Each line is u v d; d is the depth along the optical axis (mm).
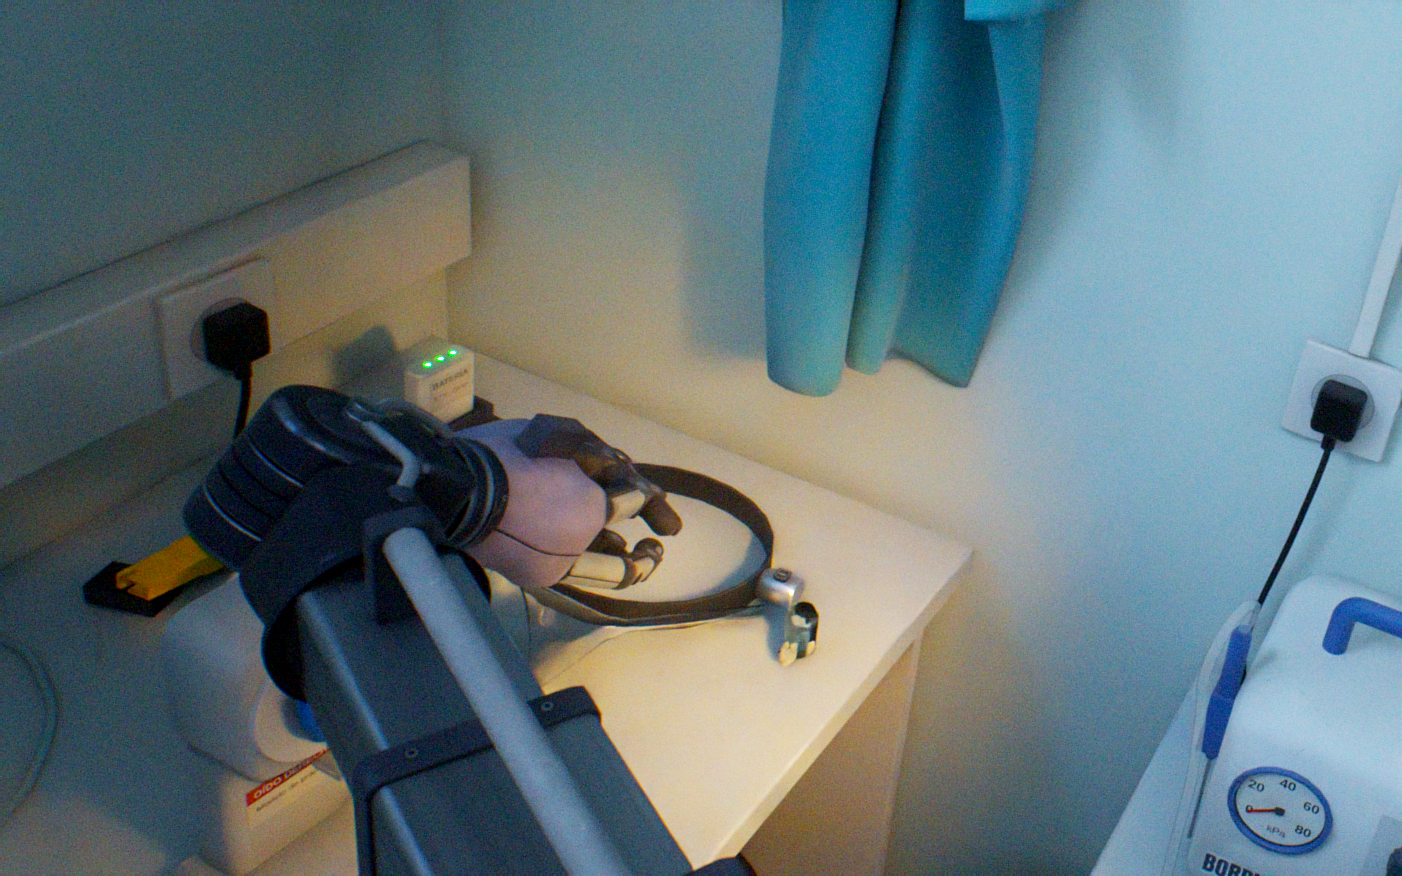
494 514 764
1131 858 1120
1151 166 1144
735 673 1128
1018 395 1264
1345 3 1052
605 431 1329
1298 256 1141
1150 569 1301
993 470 1303
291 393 674
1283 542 1252
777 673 1138
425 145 1284
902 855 1537
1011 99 1075
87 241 1029
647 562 896
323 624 586
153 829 913
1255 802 1042
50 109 972
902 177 1111
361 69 1205
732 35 1196
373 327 1316
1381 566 1236
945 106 1130
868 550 1280
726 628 1165
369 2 1189
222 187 1118
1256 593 1281
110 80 1005
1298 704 1032
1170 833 1149
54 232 1004
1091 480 1280
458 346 1225
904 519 1353
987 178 1178
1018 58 1056
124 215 1049
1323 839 1034
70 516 1091
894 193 1114
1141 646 1339
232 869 885
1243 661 1045
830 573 1244
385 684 568
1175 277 1177
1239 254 1154
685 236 1290
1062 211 1181
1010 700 1409
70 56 973
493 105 1288
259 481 654
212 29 1064
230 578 1012
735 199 1260
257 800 875
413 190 1239
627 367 1368
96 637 1019
